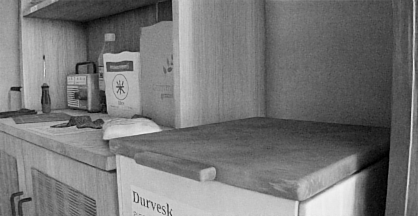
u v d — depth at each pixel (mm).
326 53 744
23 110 1151
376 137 492
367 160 415
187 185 423
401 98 342
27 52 1268
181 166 378
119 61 1034
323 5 739
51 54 1336
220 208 388
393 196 353
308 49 773
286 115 825
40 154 785
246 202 362
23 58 1259
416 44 336
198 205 412
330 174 340
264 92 850
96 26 1374
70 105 1342
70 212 688
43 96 1219
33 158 822
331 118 748
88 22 1417
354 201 393
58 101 1368
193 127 623
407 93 338
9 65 2041
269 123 660
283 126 619
